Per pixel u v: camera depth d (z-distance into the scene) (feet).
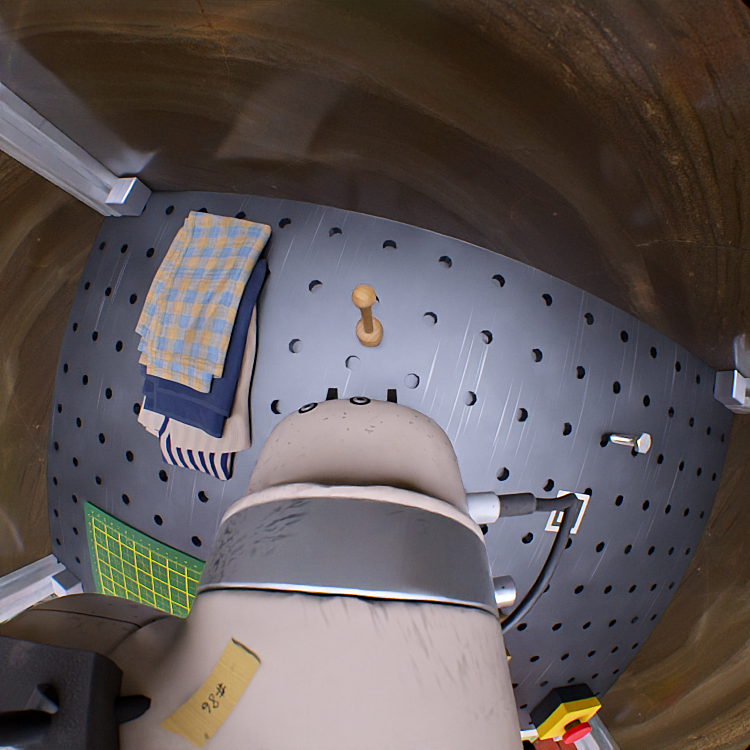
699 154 0.202
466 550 0.183
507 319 0.828
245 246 0.790
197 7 0.199
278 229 0.873
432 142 0.492
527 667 0.761
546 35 0.185
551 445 0.805
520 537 0.797
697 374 0.775
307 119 0.499
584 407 0.804
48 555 0.853
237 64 0.346
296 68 0.358
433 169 0.575
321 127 0.519
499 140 0.424
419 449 0.299
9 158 0.368
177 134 0.569
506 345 0.825
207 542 0.844
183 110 0.474
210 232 0.827
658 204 0.357
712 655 0.328
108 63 0.270
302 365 0.851
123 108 0.432
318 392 0.845
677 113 0.173
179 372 0.795
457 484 0.292
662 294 0.603
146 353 0.822
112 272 0.907
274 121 0.515
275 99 0.445
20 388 0.724
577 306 0.817
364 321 0.638
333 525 0.171
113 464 0.873
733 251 0.301
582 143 0.340
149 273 0.894
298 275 0.863
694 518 0.744
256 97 0.440
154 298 0.819
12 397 0.687
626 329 0.804
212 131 0.560
